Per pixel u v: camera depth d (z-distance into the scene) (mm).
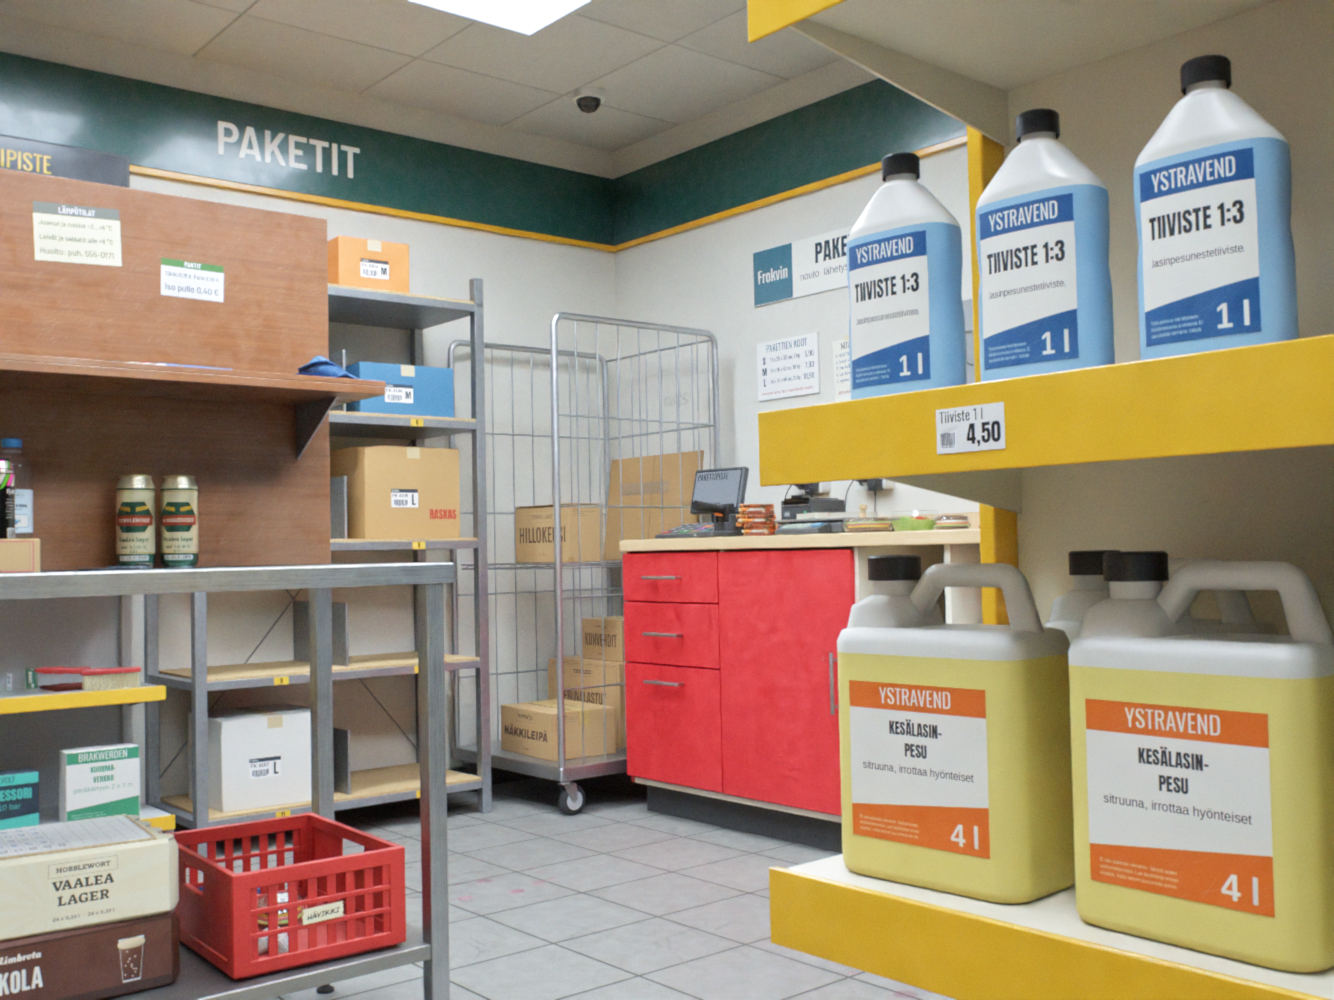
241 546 2502
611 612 5160
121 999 1958
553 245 5135
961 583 1085
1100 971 881
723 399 4818
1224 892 860
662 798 4231
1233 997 809
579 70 4431
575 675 4756
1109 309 987
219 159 4253
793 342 4530
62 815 3561
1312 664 831
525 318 5033
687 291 4981
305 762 3939
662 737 4127
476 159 4899
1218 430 821
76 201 2332
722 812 4009
